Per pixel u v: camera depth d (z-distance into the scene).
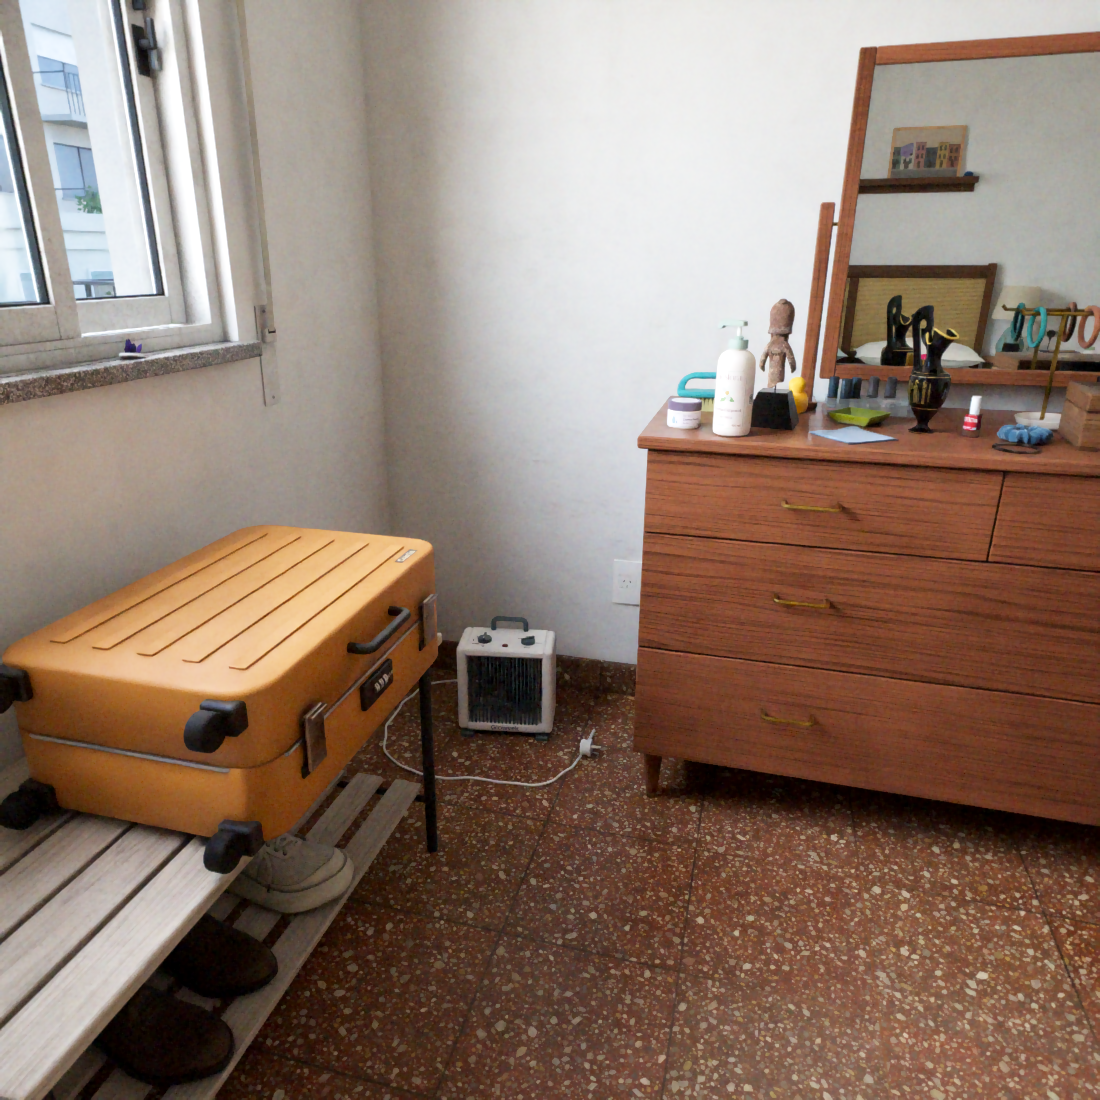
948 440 1.433
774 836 1.659
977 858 1.604
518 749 1.945
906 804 1.758
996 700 1.464
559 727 2.036
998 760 1.499
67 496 1.172
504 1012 1.273
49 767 0.966
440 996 1.300
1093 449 1.351
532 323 1.939
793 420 1.535
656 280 1.834
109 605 1.070
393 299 2.011
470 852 1.610
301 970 1.346
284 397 1.672
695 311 1.833
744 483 1.457
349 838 1.648
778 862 1.588
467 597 2.231
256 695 0.868
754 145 1.697
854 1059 1.204
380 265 1.992
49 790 0.969
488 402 2.033
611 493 2.025
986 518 1.369
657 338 1.874
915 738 1.527
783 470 1.431
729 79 1.671
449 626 2.277
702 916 1.458
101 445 1.223
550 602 2.169
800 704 1.566
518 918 1.451
